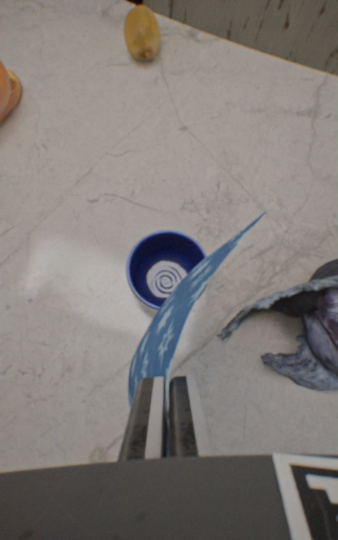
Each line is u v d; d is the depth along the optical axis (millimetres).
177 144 455
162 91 472
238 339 401
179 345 396
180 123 462
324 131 468
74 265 412
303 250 429
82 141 450
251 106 472
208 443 70
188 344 397
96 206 431
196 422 79
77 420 374
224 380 390
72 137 450
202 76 479
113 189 437
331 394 392
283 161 456
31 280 406
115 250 419
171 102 469
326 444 381
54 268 411
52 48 477
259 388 390
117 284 409
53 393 379
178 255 406
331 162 458
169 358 114
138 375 206
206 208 437
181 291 190
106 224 426
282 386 391
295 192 447
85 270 412
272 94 477
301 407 388
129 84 472
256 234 432
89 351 391
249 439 378
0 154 440
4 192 429
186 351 395
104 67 475
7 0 489
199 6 825
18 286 404
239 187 445
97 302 404
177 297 185
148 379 109
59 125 453
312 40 807
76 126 454
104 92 467
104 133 454
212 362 394
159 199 437
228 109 470
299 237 433
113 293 407
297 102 476
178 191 440
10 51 473
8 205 426
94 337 394
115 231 424
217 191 443
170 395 99
